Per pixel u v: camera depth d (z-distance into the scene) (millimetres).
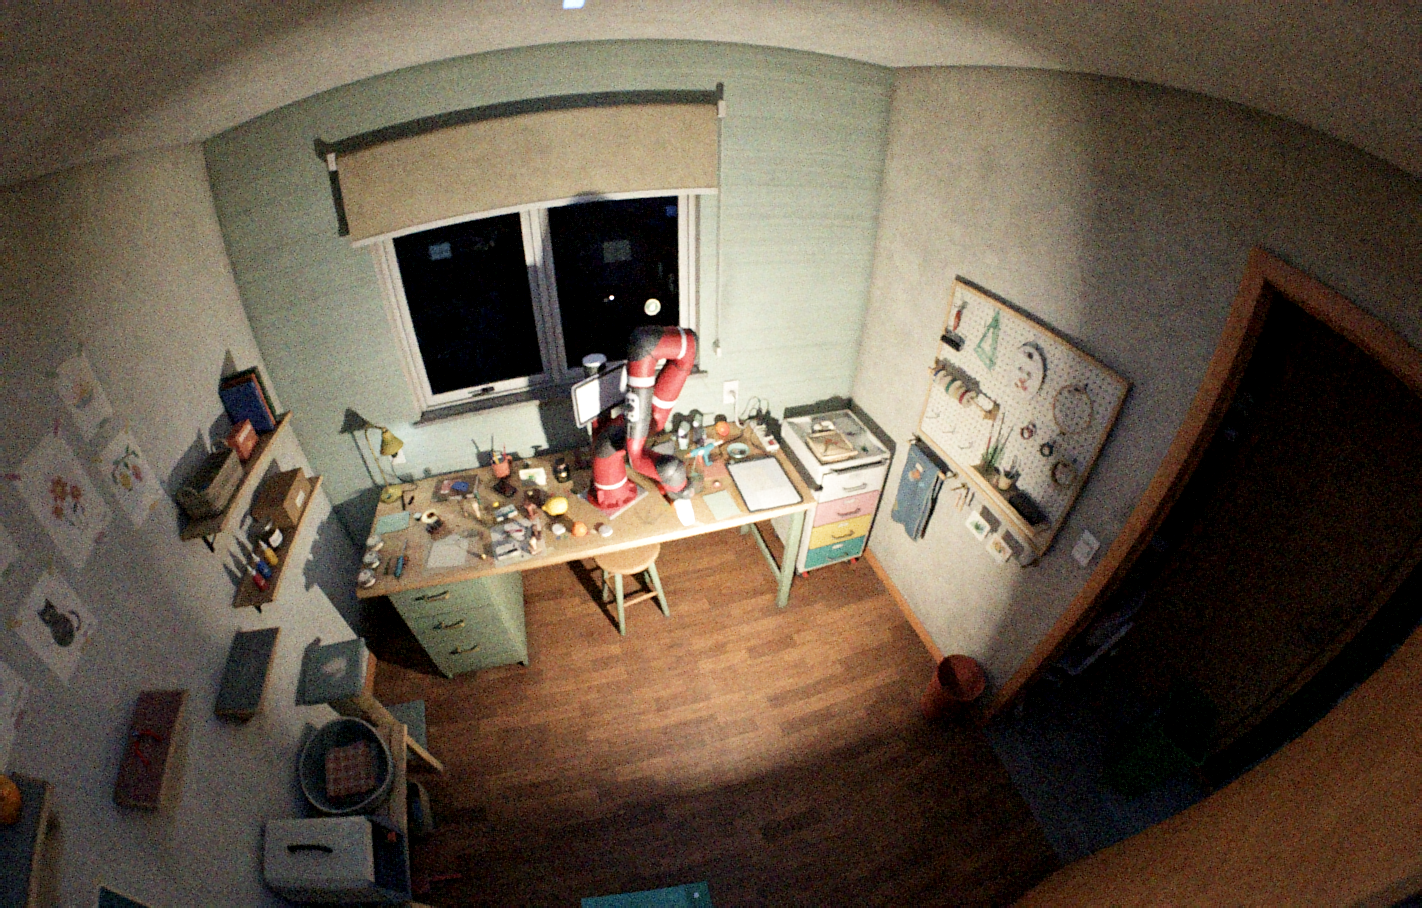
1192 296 807
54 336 448
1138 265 939
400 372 1803
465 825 1576
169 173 780
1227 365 749
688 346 1548
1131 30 439
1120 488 1162
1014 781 1689
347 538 2160
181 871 509
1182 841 668
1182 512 1638
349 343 1644
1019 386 1451
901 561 2440
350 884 862
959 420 1818
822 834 1616
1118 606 1654
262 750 1068
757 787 1788
